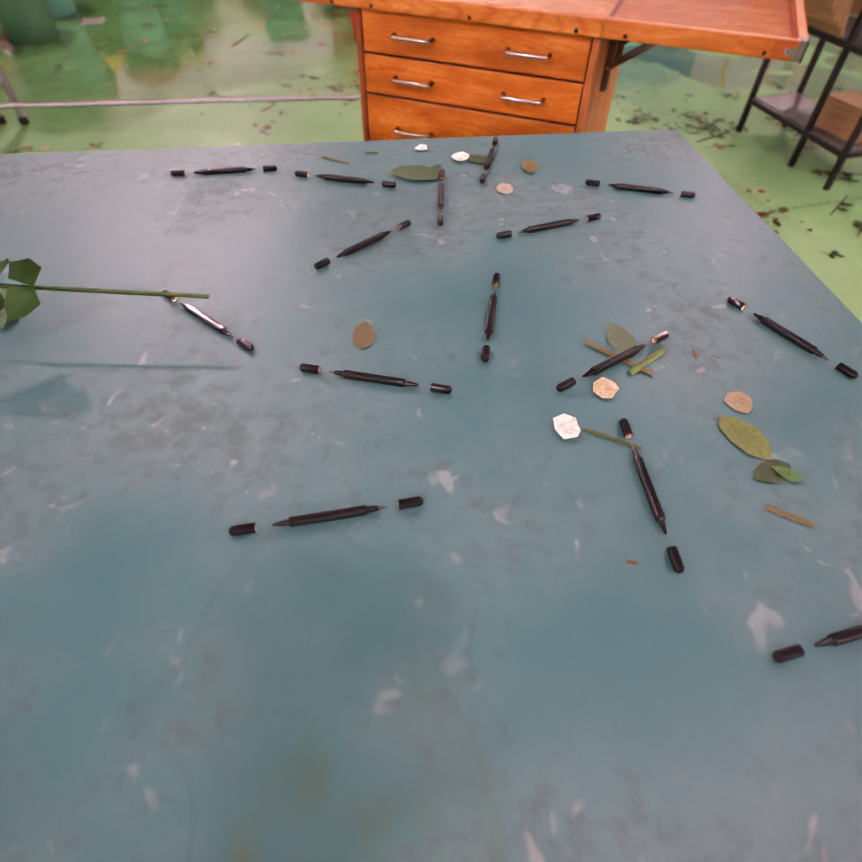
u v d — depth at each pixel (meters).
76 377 0.515
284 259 0.642
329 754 0.320
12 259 0.637
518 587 0.386
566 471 0.451
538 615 0.374
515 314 0.581
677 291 0.609
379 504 0.429
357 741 0.324
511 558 0.401
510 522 0.420
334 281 0.615
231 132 2.732
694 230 0.691
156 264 0.633
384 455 0.460
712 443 0.471
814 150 2.661
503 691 0.343
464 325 0.568
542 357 0.538
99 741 0.323
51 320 0.567
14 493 0.432
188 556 0.399
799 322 0.576
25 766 0.315
